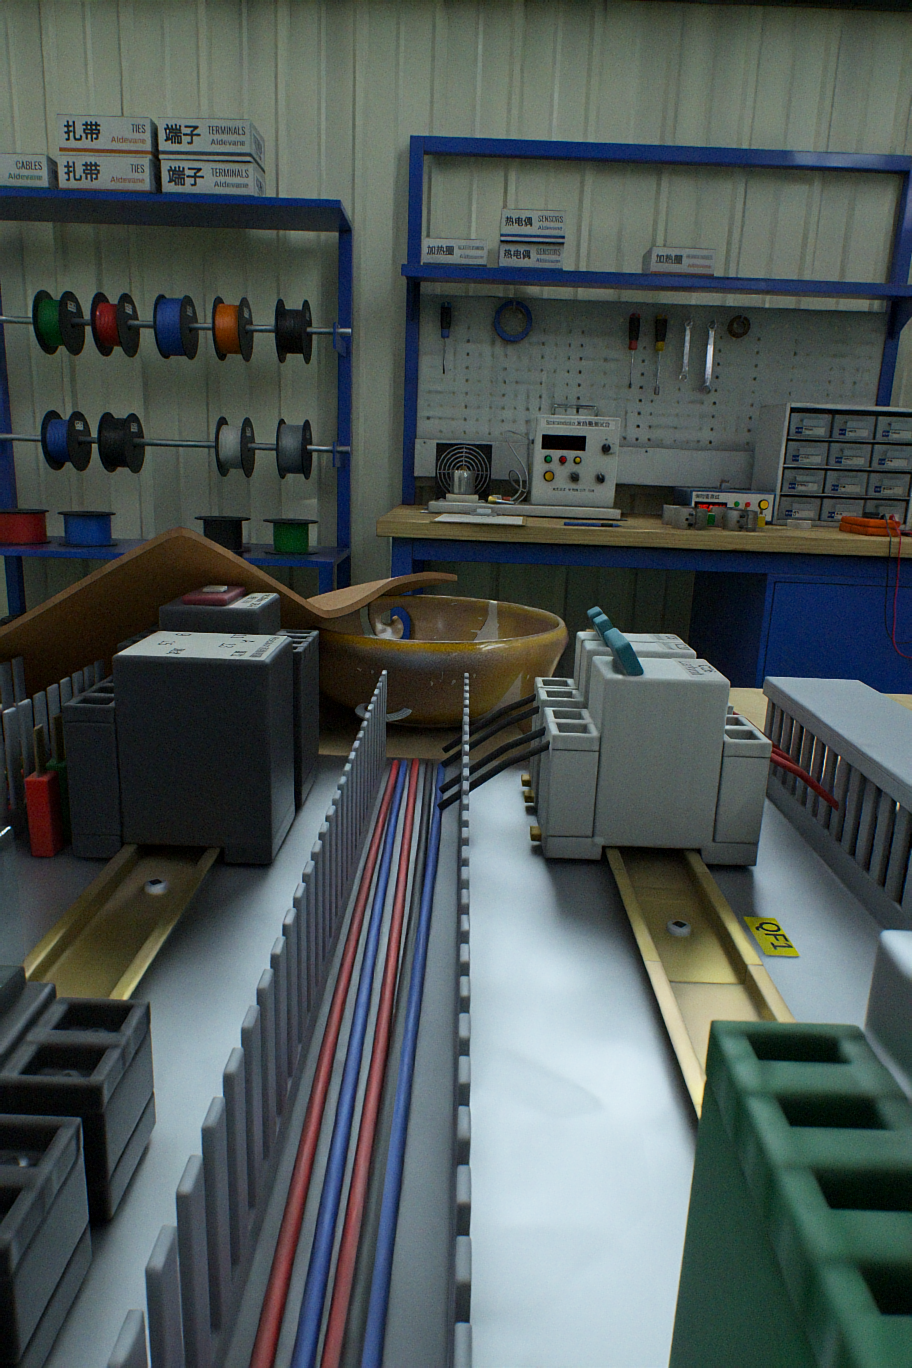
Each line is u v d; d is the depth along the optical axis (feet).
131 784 1.035
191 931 0.922
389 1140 0.620
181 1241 0.401
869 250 8.805
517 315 8.808
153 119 8.583
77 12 8.367
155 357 9.117
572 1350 0.501
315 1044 0.738
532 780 1.320
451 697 1.550
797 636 7.288
